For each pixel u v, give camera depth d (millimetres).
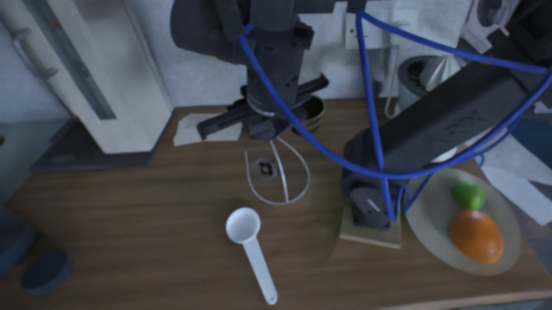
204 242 399
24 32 351
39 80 574
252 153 531
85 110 441
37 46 373
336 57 605
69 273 364
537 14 244
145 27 528
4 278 360
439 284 360
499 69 245
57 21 377
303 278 363
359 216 397
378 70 635
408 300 345
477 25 2640
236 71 603
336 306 340
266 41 239
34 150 563
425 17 567
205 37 239
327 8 212
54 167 480
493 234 374
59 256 365
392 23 558
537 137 1807
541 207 1411
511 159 1658
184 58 574
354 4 206
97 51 391
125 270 369
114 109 445
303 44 248
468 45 2861
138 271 368
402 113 325
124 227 415
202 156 524
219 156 525
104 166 487
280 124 362
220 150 536
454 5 557
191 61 579
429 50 615
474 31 2767
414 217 419
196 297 345
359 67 625
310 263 378
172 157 521
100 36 395
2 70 554
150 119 511
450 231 401
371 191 327
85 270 368
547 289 357
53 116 631
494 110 257
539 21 240
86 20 371
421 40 205
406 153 304
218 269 371
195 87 618
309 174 494
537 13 244
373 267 375
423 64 524
